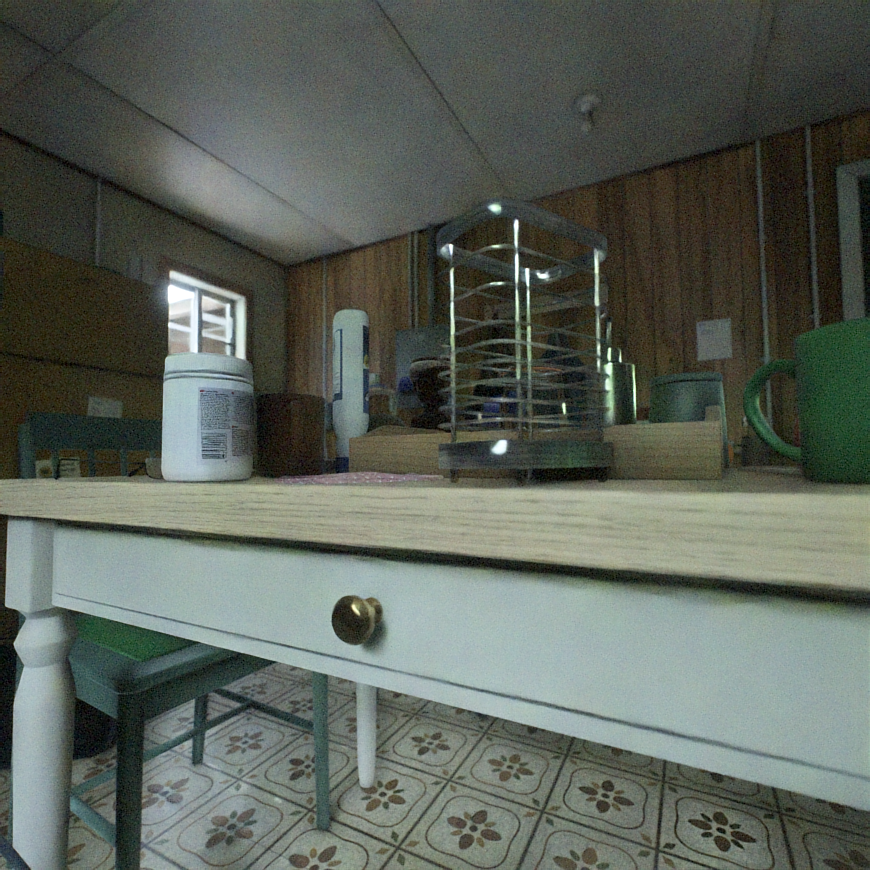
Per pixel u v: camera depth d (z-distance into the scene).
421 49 1.860
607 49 1.869
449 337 0.327
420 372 0.830
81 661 0.770
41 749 0.567
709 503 0.226
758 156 2.385
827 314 2.252
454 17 1.728
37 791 0.565
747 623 0.249
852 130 2.234
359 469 0.530
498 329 2.956
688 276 2.530
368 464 0.523
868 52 1.895
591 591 0.285
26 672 0.575
